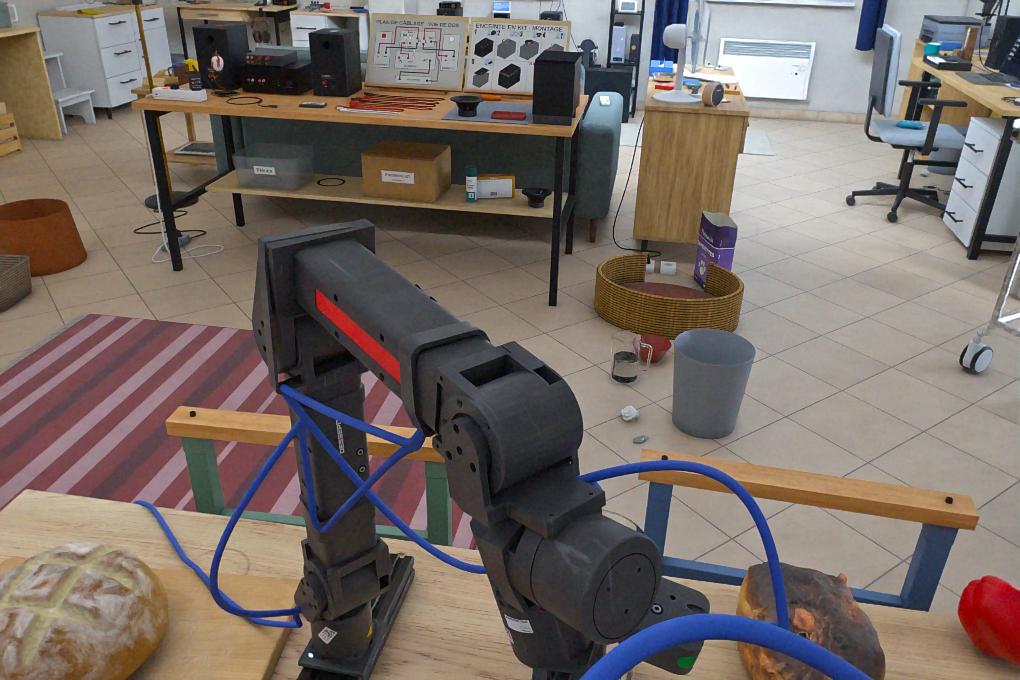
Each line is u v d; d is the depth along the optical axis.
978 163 4.025
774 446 2.550
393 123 3.155
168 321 3.209
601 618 0.427
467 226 4.283
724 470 1.025
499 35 3.557
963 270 3.901
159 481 2.313
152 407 2.654
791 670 0.774
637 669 0.862
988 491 2.372
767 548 0.464
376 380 2.841
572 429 0.468
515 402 0.452
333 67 3.432
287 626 0.845
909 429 2.655
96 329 3.132
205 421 1.095
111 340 3.055
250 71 3.475
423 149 3.718
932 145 4.277
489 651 0.879
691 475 1.019
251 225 4.218
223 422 1.094
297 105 3.315
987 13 4.455
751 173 5.321
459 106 3.172
